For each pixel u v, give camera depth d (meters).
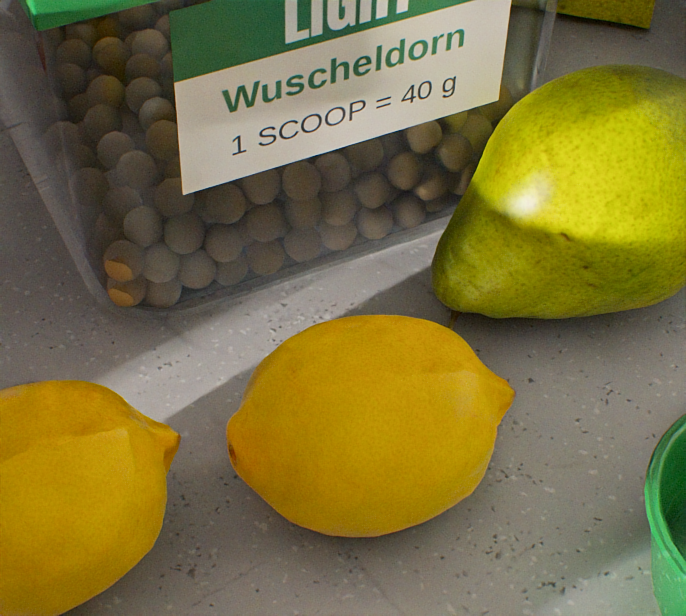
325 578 0.363
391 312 0.427
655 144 0.380
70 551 0.324
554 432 0.396
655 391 0.406
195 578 0.362
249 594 0.359
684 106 0.388
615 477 0.385
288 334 0.420
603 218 0.382
